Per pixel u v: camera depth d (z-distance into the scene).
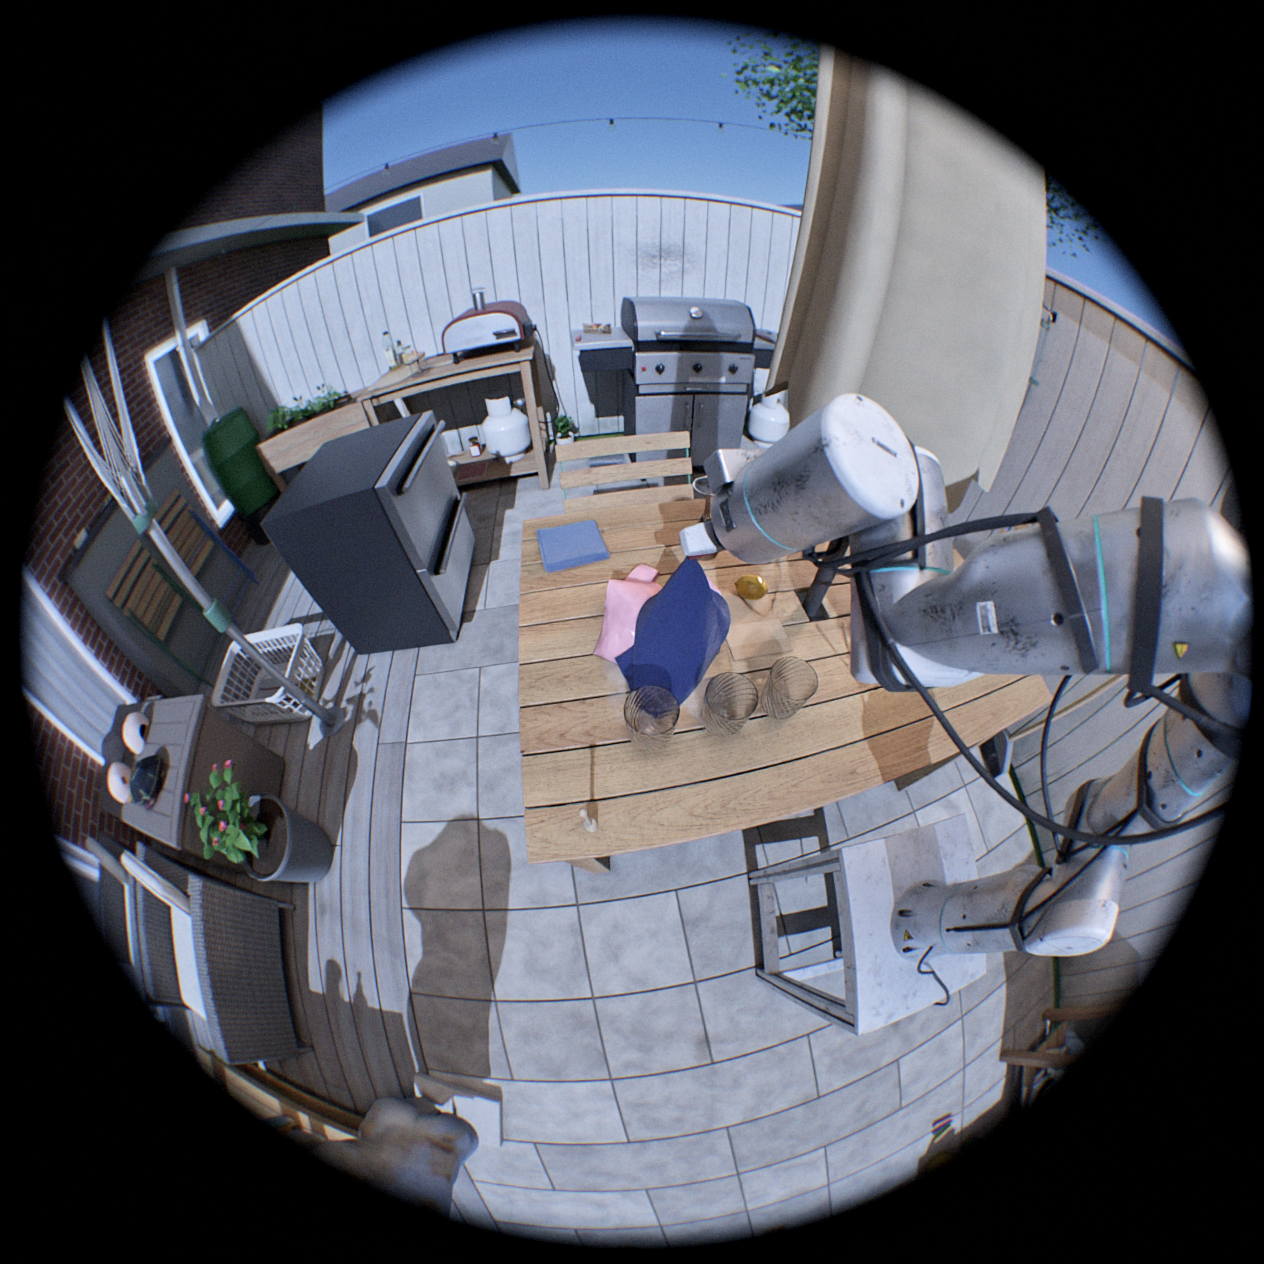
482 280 1.704
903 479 0.233
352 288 1.441
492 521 2.190
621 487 2.367
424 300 1.698
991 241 0.134
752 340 1.709
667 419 2.032
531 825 0.558
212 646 1.628
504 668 1.590
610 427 2.740
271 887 0.934
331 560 1.161
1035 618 0.162
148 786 0.522
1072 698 0.882
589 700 0.691
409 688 1.525
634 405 1.968
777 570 0.884
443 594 1.445
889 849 0.553
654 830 0.556
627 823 0.563
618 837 0.549
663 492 1.202
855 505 0.238
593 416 2.645
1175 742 0.084
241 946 0.534
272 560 2.113
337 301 1.466
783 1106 0.556
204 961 0.334
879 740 0.628
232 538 2.075
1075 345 0.491
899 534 0.274
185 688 1.330
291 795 1.189
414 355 1.574
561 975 0.914
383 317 1.690
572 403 2.534
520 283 1.781
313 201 1.448
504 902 1.051
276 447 1.757
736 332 1.658
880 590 0.285
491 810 1.240
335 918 0.925
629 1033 0.795
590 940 0.989
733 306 1.629
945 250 0.183
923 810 1.177
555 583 0.861
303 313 1.411
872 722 0.651
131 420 0.690
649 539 0.946
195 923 0.404
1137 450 0.407
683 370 1.793
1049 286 0.437
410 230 1.274
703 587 0.604
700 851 1.164
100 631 0.703
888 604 0.279
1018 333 0.195
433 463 1.384
